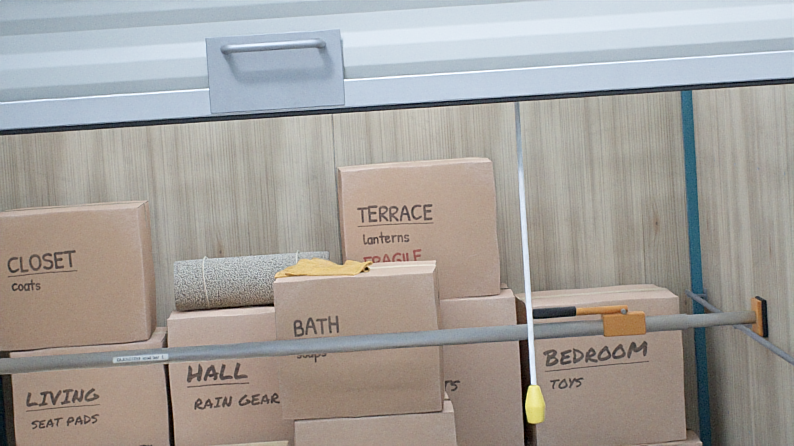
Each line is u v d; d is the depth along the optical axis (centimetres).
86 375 520.4
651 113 558.3
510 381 519.9
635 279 561.3
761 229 463.4
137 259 519.5
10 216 517.4
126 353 466.1
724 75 291.6
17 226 517.4
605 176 559.4
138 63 291.6
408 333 466.5
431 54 291.7
